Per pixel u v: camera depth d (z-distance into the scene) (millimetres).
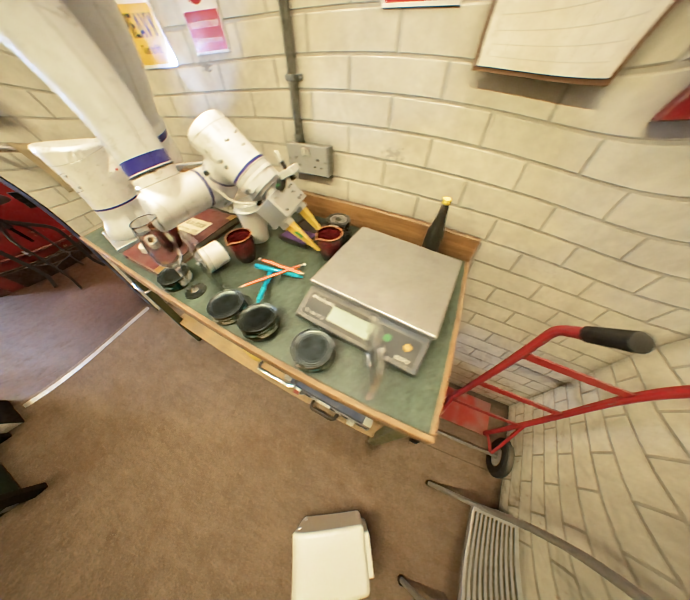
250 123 621
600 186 366
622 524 463
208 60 516
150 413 1063
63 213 873
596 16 241
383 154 535
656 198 337
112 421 1011
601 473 533
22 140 736
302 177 695
